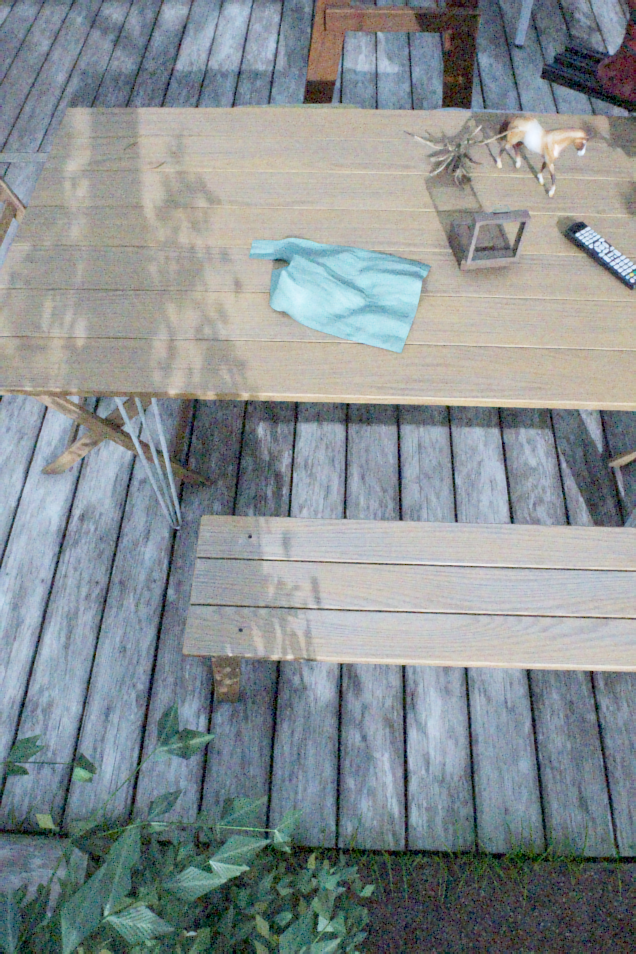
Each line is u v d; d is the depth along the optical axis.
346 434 2.100
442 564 1.358
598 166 1.524
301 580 1.341
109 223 1.440
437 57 3.115
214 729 1.627
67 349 1.263
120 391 1.214
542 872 1.468
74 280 1.355
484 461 2.000
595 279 1.343
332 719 1.636
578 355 1.244
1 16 3.376
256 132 1.599
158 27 3.284
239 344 1.264
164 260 1.380
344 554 1.368
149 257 1.385
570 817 1.522
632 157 1.541
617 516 1.905
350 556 1.365
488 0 3.394
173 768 1.584
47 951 0.430
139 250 1.396
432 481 1.968
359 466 1.996
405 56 3.122
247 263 1.373
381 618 1.300
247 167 1.530
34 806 1.543
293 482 1.970
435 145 1.512
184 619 1.768
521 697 1.657
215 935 0.837
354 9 2.280
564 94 2.958
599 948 1.394
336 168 1.525
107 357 1.252
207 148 1.568
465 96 2.568
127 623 1.762
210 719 1.677
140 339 1.273
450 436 2.069
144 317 1.301
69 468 2.003
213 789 1.560
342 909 0.909
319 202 1.467
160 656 1.719
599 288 1.330
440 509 1.922
